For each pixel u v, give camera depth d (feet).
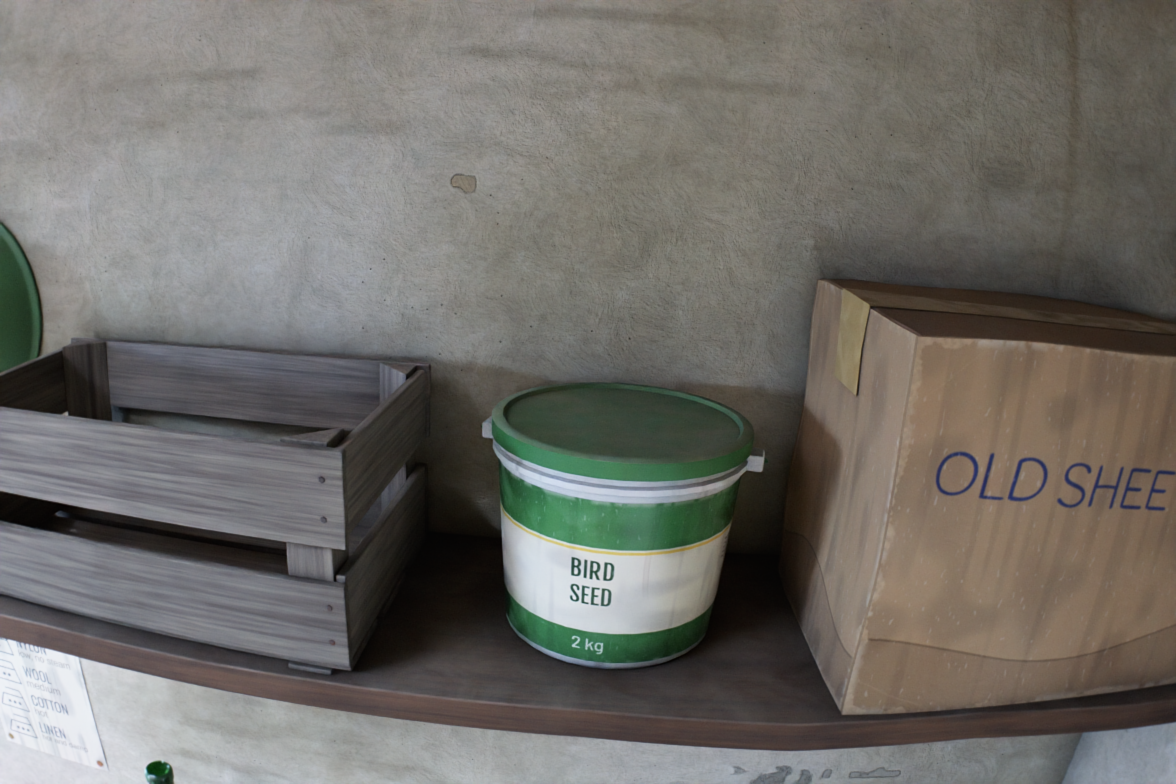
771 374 2.218
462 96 2.084
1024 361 1.417
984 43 1.956
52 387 2.122
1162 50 1.903
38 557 1.668
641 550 1.657
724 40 2.010
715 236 2.137
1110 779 2.226
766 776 2.550
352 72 2.080
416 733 2.577
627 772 2.570
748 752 2.527
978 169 2.043
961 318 1.612
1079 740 2.478
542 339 2.230
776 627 1.951
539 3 2.013
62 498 1.619
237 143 2.141
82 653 1.680
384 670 1.702
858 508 1.669
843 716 1.599
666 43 2.021
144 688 2.624
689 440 1.741
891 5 1.953
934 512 1.493
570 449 1.628
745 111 2.052
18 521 1.976
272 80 2.094
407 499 2.068
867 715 1.599
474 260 2.188
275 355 2.196
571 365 2.243
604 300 2.195
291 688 1.648
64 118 2.142
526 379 2.260
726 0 1.983
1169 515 1.498
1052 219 2.059
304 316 2.252
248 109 2.116
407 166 2.136
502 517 1.848
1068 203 2.044
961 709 1.599
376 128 2.115
